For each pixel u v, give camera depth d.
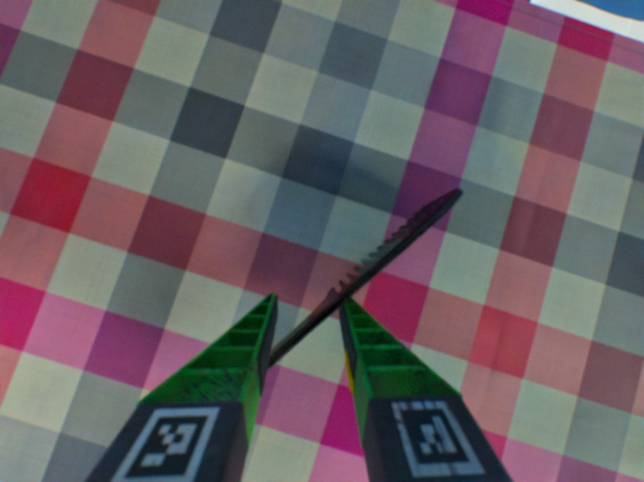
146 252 0.155
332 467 0.153
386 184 0.163
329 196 0.161
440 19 0.171
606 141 0.170
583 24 0.174
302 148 0.162
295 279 0.158
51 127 0.157
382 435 0.065
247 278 0.157
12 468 0.146
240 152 0.161
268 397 0.153
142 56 0.162
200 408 0.069
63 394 0.149
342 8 0.168
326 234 0.160
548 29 0.173
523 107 0.170
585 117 0.171
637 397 0.162
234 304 0.156
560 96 0.171
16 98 0.157
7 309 0.150
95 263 0.154
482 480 0.056
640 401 0.162
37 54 0.159
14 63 0.158
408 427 0.066
